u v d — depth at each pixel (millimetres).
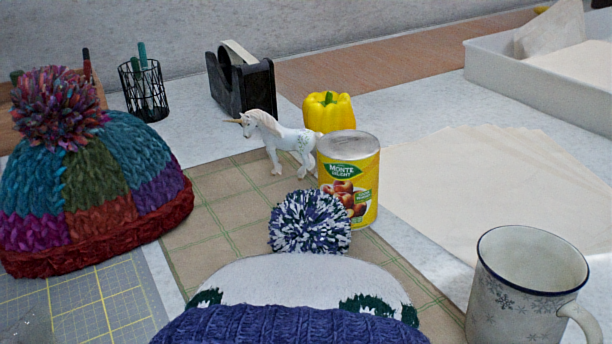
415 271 539
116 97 1014
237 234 608
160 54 1055
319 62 1147
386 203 645
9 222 523
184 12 1041
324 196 534
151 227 588
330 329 381
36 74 501
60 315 503
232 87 846
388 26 1311
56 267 542
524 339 400
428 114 884
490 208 628
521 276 462
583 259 403
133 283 538
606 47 957
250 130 683
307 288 425
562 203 630
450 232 590
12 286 542
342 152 567
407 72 1067
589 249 558
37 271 538
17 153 510
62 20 938
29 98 479
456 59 1126
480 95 947
